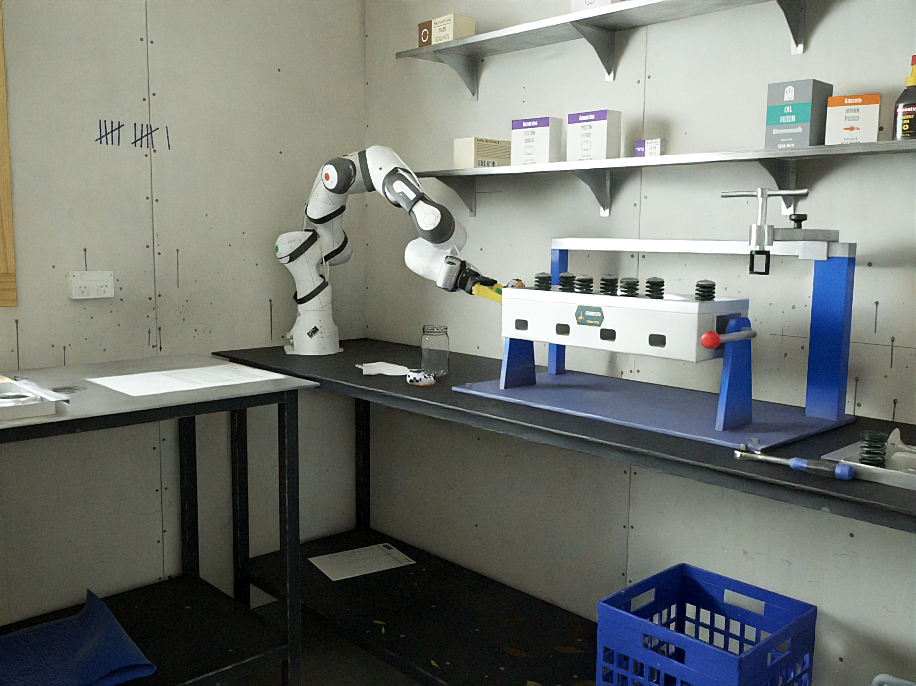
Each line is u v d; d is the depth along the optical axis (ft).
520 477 8.740
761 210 5.284
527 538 8.734
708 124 6.921
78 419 6.044
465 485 9.351
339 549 9.706
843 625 6.427
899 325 5.978
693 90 6.995
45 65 7.686
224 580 9.450
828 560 6.473
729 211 6.845
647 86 7.307
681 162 6.293
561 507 8.369
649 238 7.407
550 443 5.856
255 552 9.689
